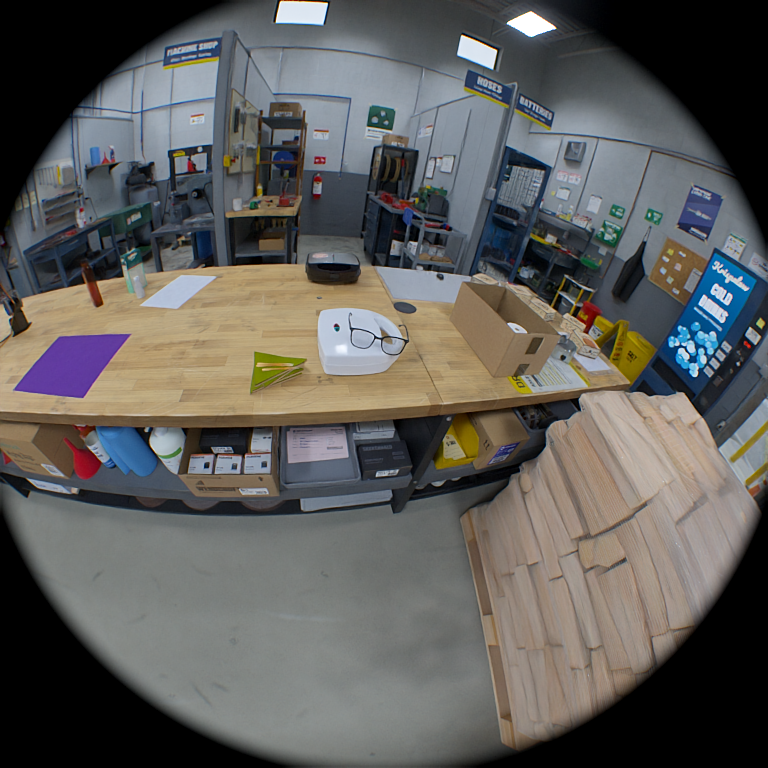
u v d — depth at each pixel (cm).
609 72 162.4
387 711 51.6
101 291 84.5
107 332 64.9
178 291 89.9
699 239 154.4
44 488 66.4
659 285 219.8
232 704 42.9
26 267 118.6
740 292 96.5
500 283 149.0
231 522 101.1
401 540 109.8
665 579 26.3
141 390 52.1
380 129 346.0
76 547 62.4
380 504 114.9
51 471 53.3
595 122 231.4
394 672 64.8
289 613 77.8
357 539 107.5
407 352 79.9
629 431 51.0
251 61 128.3
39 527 56.8
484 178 202.8
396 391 67.0
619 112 186.8
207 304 84.9
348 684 59.3
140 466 69.0
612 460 49.7
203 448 81.3
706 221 138.8
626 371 249.9
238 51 98.0
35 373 44.0
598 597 39.5
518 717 39.5
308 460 93.1
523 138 375.7
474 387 72.7
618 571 38.0
